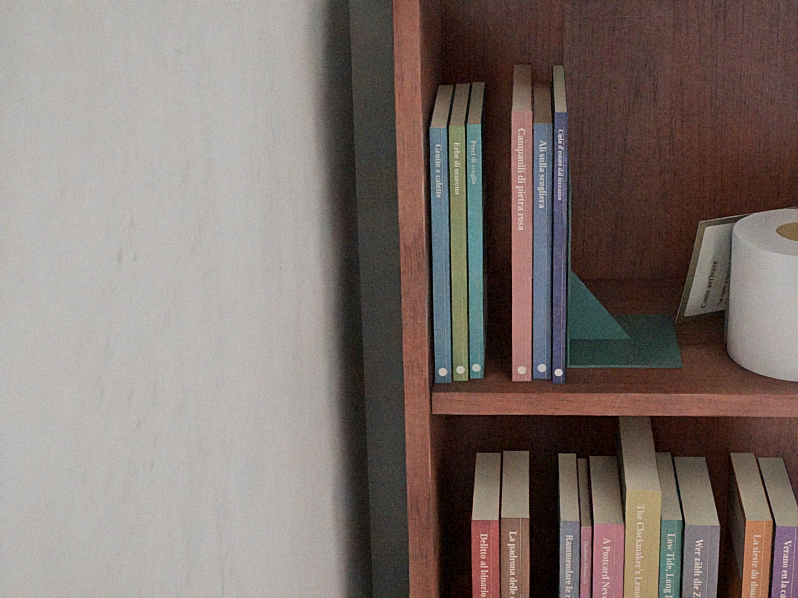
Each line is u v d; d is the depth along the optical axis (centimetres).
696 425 142.8
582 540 124.6
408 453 118.0
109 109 57.2
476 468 132.0
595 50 130.9
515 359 119.0
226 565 79.5
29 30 48.1
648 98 132.1
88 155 54.5
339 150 126.5
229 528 80.3
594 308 124.8
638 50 130.7
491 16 130.5
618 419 133.5
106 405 56.9
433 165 113.4
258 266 88.7
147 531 63.0
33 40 48.5
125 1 59.5
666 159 133.9
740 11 128.9
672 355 122.6
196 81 72.2
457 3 130.3
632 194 135.3
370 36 133.9
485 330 125.4
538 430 144.1
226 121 79.3
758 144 132.9
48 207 50.0
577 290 124.4
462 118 114.5
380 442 148.0
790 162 133.2
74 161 52.8
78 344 53.3
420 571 121.7
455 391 118.2
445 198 114.3
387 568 153.0
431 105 118.9
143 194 62.3
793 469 143.7
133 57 60.7
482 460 133.2
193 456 71.6
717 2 128.8
